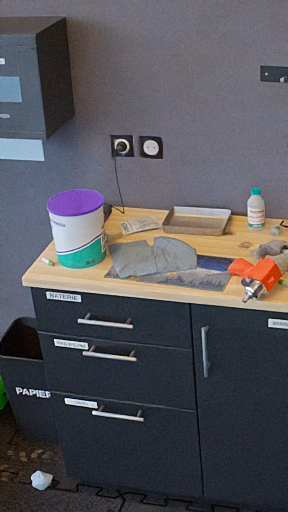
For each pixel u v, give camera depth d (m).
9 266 2.992
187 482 2.723
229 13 2.383
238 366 2.434
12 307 3.089
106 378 2.547
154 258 2.468
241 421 2.542
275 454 2.590
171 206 2.751
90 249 2.392
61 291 2.404
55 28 2.399
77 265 2.404
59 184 2.777
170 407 2.565
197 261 2.459
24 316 3.101
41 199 2.820
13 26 2.365
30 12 2.473
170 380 2.506
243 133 2.575
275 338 2.361
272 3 2.347
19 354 3.084
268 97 2.500
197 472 2.691
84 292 2.391
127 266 2.426
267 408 2.498
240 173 2.648
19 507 2.795
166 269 2.412
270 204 2.687
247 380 2.455
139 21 2.437
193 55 2.468
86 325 2.453
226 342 2.396
